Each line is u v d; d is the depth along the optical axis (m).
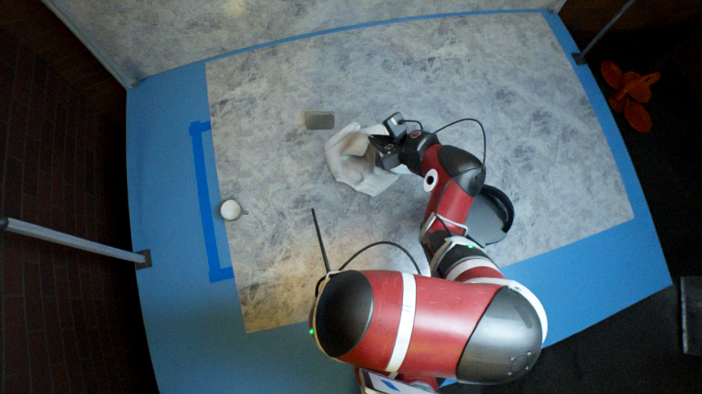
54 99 1.166
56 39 1.046
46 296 0.947
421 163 0.763
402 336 0.314
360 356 0.331
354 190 1.151
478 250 0.512
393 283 0.340
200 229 1.121
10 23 0.930
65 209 1.160
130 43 1.062
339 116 1.213
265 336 1.043
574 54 1.290
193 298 1.068
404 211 1.135
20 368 0.774
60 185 1.151
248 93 1.237
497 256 1.099
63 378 0.910
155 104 1.234
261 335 1.044
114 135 1.669
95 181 1.421
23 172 0.950
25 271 0.881
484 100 1.233
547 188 1.154
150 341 1.032
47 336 0.901
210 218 1.129
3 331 0.756
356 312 0.319
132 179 1.163
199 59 1.272
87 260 1.241
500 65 1.274
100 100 1.477
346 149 1.095
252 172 1.166
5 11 0.894
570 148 1.192
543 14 1.356
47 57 1.103
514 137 1.199
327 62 1.267
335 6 1.191
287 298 1.070
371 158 1.070
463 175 0.676
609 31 1.850
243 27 1.179
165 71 1.271
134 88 1.254
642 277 1.073
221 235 1.117
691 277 1.720
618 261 1.090
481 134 1.200
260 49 1.284
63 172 1.183
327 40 1.293
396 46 1.287
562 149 1.191
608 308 1.050
